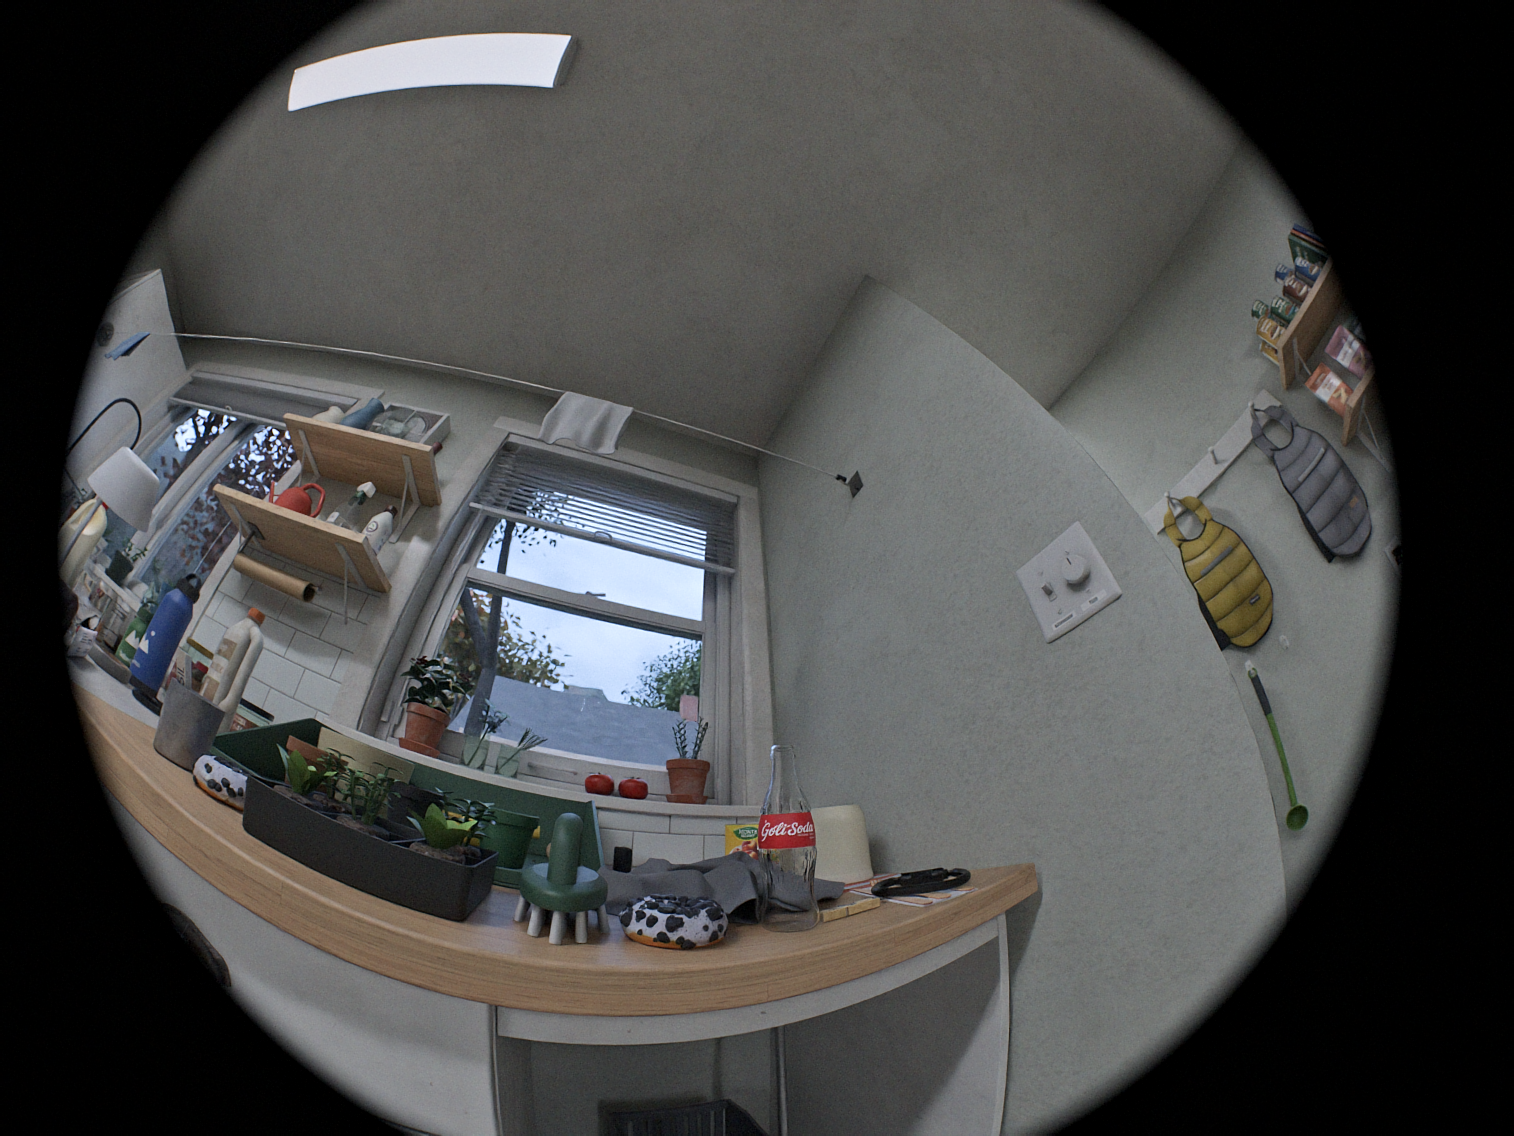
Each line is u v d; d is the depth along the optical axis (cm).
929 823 44.7
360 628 65.1
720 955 17.1
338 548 58.5
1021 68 35.9
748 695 96.9
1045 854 27.3
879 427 85.7
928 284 107.0
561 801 62.9
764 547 136.0
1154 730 22.0
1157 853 15.8
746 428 158.9
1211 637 18.7
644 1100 25.1
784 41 46.5
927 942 19.2
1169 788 18.0
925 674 56.4
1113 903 16.9
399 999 7.7
